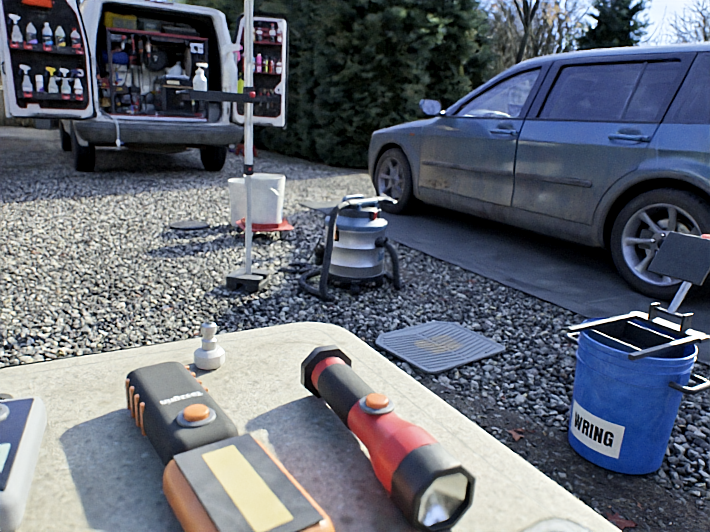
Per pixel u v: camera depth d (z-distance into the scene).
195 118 7.200
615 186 3.263
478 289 3.171
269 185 3.946
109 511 0.282
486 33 49.500
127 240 3.882
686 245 1.594
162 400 0.333
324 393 0.372
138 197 5.614
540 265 3.754
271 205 4.008
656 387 1.446
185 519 0.256
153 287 2.914
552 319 2.755
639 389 1.460
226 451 0.292
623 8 22.108
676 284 3.009
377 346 2.344
